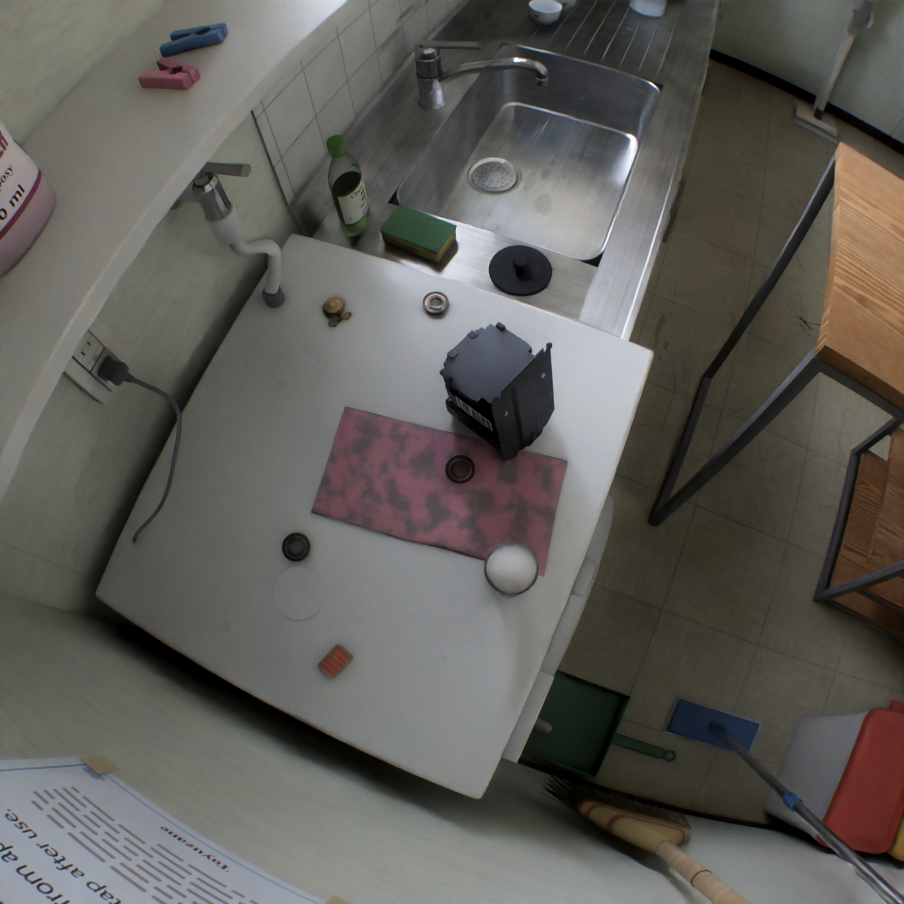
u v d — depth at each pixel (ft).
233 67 1.257
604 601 5.133
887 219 2.502
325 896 1.023
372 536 2.374
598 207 3.871
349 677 2.205
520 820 2.505
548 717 4.835
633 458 5.525
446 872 1.476
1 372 1.006
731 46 7.068
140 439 2.556
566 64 3.748
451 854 1.670
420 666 2.207
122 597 2.339
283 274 2.796
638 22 3.870
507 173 4.001
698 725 4.662
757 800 4.404
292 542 2.372
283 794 1.623
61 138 1.255
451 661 2.207
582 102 4.015
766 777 3.223
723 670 4.856
